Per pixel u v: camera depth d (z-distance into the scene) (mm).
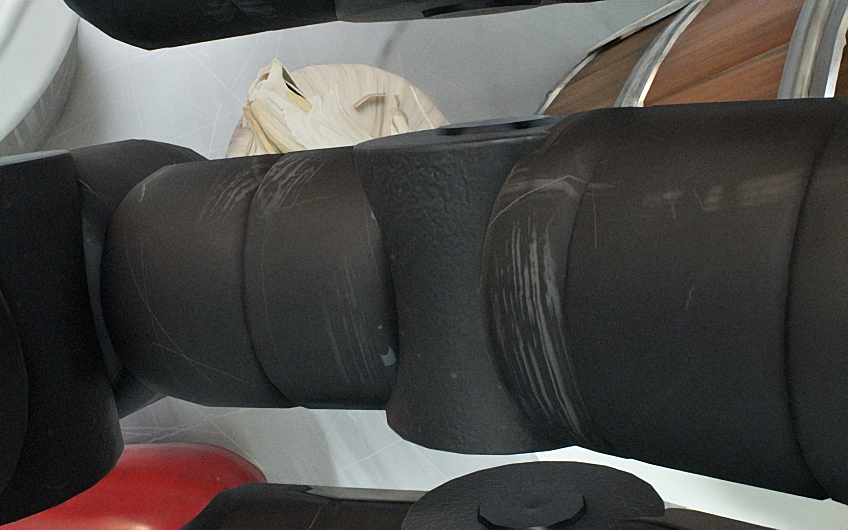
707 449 53
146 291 73
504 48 278
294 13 71
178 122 247
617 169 55
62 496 71
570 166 58
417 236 65
